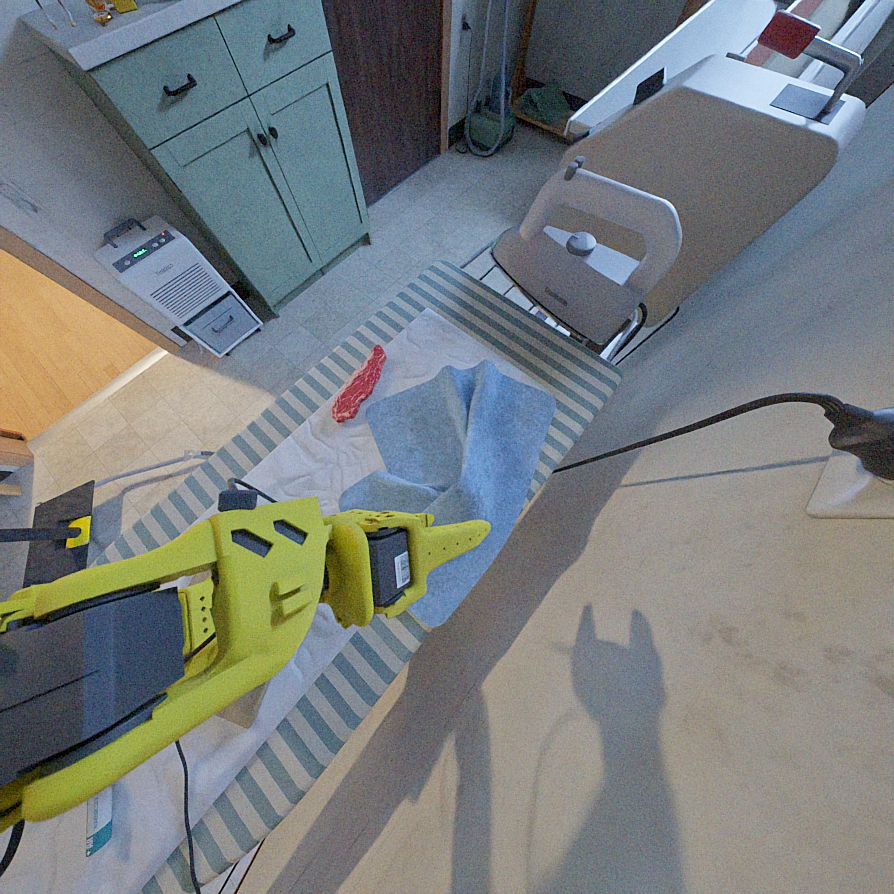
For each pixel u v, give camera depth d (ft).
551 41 5.951
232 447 1.095
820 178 1.056
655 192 1.384
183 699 0.213
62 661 0.184
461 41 5.033
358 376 1.131
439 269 1.360
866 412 0.404
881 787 0.271
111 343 4.857
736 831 0.322
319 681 0.847
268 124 3.168
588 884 0.393
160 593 0.246
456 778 0.749
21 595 0.227
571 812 0.472
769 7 2.003
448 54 4.980
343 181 4.232
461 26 4.871
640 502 0.945
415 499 0.946
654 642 0.561
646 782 0.419
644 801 0.405
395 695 1.619
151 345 4.820
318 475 1.039
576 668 0.676
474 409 0.999
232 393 4.474
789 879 0.276
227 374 4.590
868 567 0.384
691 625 0.524
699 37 1.896
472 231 5.485
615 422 1.816
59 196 2.942
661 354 2.057
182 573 0.262
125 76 2.316
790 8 1.333
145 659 0.215
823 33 1.673
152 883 0.720
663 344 2.219
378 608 0.354
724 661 0.444
